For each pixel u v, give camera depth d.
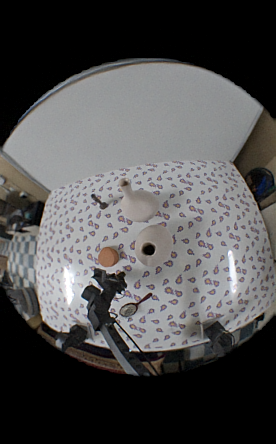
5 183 0.553
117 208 0.634
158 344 0.311
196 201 0.602
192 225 0.551
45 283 0.474
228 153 0.635
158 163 0.748
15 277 1.098
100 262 0.488
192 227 0.547
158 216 0.590
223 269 0.440
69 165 0.607
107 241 0.563
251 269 0.403
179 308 0.396
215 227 0.531
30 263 1.230
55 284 0.474
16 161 0.353
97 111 0.330
